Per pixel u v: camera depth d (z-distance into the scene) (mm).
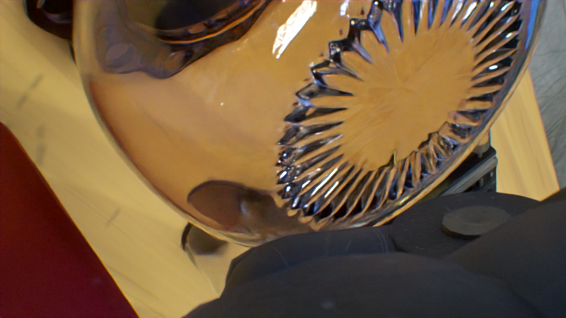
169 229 450
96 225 416
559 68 2399
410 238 95
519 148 627
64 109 361
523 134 617
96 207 409
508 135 605
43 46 336
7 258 288
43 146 367
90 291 280
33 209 302
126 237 434
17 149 323
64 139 371
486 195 103
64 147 374
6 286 280
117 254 438
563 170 2841
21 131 355
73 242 295
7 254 289
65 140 372
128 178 409
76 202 399
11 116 347
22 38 328
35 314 273
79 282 282
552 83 2428
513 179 653
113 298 281
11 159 318
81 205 402
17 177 311
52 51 340
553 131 2618
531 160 651
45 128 361
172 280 479
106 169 397
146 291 471
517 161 638
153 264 460
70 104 361
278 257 96
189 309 506
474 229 94
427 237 95
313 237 100
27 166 317
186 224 456
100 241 425
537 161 658
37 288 280
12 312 274
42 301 277
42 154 369
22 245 291
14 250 290
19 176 312
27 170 316
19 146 325
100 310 276
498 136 597
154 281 470
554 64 2368
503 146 610
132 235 436
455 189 583
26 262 287
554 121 2581
